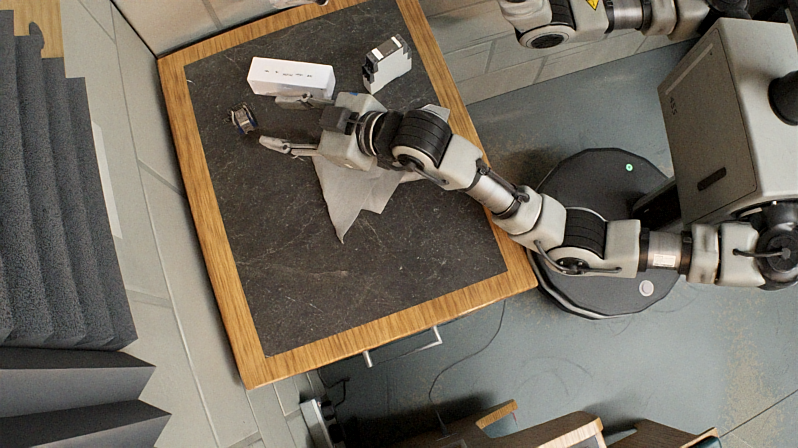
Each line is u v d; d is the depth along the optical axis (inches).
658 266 33.41
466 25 58.03
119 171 28.53
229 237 37.02
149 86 39.22
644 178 68.23
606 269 33.96
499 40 64.04
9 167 14.90
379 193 37.08
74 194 18.87
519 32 34.49
